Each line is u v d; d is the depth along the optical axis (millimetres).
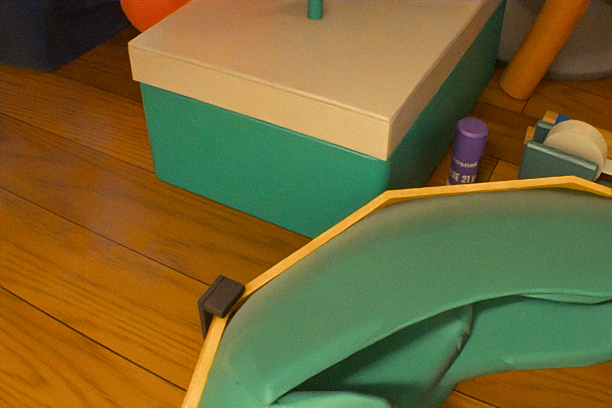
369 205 441
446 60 499
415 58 474
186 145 532
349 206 482
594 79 708
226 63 468
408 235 413
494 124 645
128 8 680
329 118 442
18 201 564
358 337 331
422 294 359
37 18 684
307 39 493
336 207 490
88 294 487
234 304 378
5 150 618
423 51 481
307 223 516
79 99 680
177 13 528
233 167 520
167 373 437
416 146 501
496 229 416
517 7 768
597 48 715
